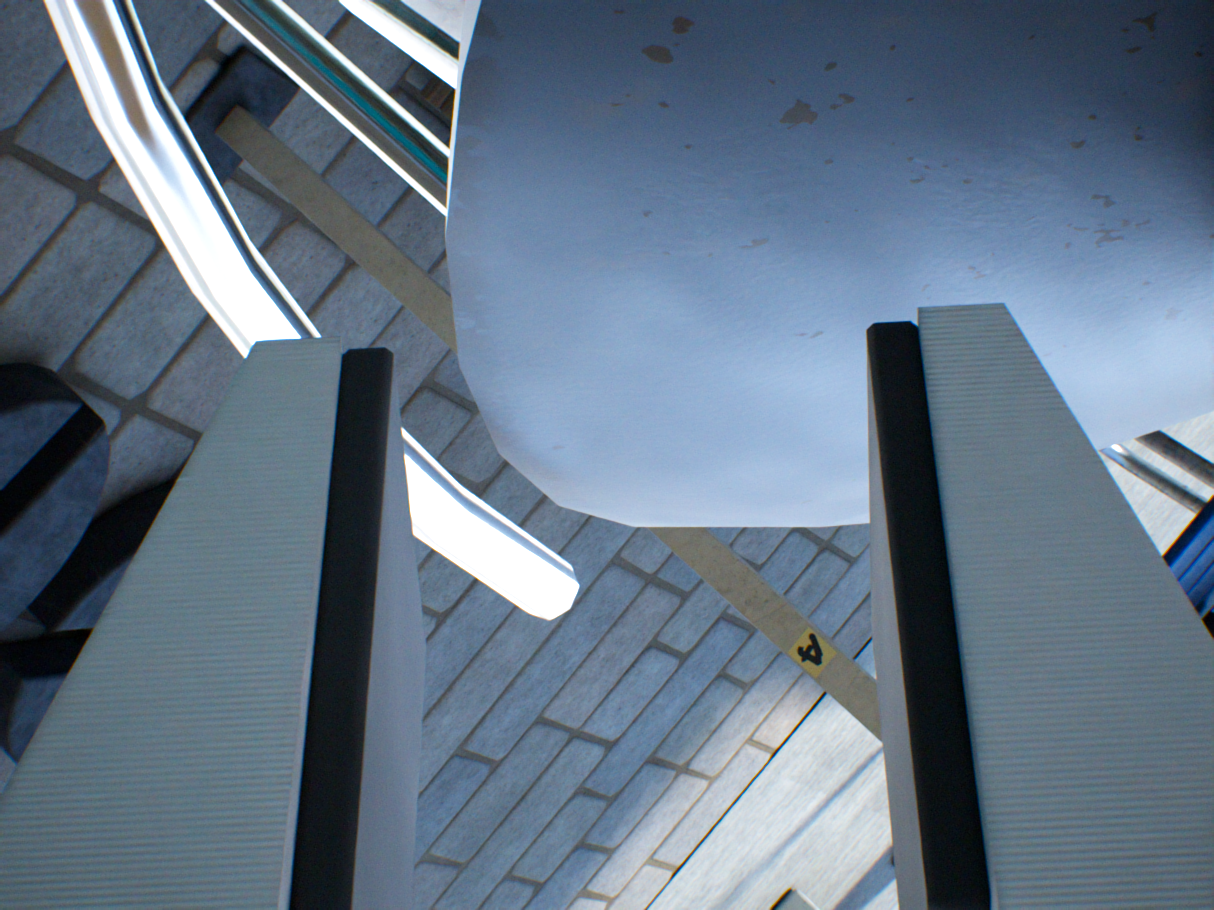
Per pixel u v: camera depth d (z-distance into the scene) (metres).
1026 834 0.113
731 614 3.768
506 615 3.310
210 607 0.125
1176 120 0.180
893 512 0.130
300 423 0.135
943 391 0.134
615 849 3.985
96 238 2.372
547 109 0.175
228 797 0.117
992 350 0.136
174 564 0.128
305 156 2.504
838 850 4.644
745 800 4.211
